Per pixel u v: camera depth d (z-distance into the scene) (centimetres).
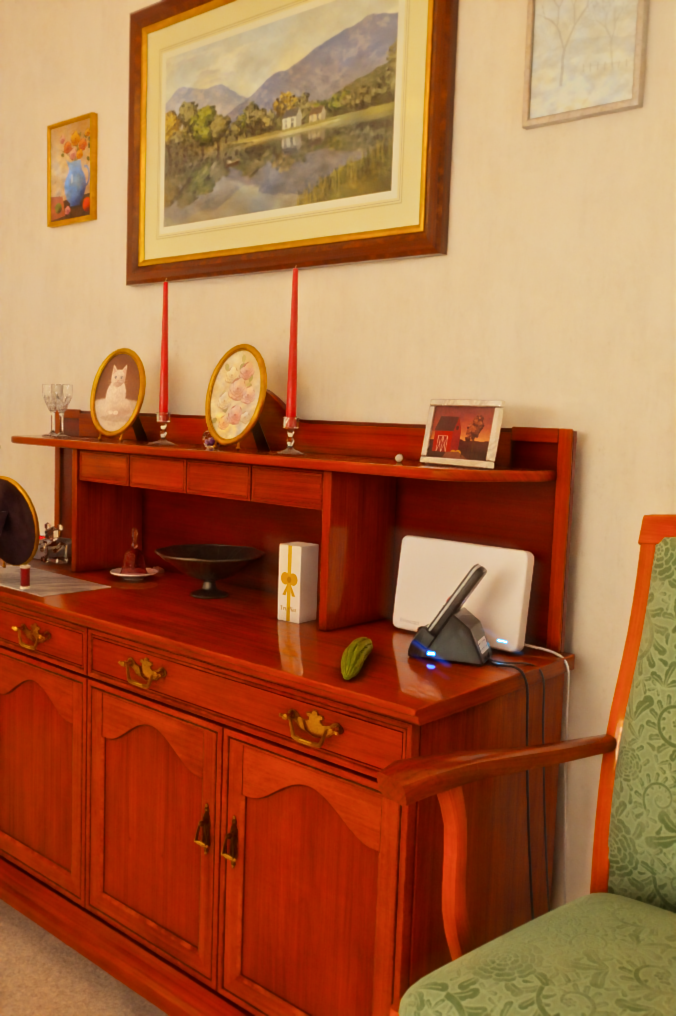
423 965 144.0
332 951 150.1
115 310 257.9
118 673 182.9
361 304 201.4
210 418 208.1
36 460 287.6
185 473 204.3
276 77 212.3
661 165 157.8
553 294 171.9
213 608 196.2
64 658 195.0
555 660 163.4
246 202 220.6
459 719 145.2
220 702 163.8
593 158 165.6
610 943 120.7
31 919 203.5
